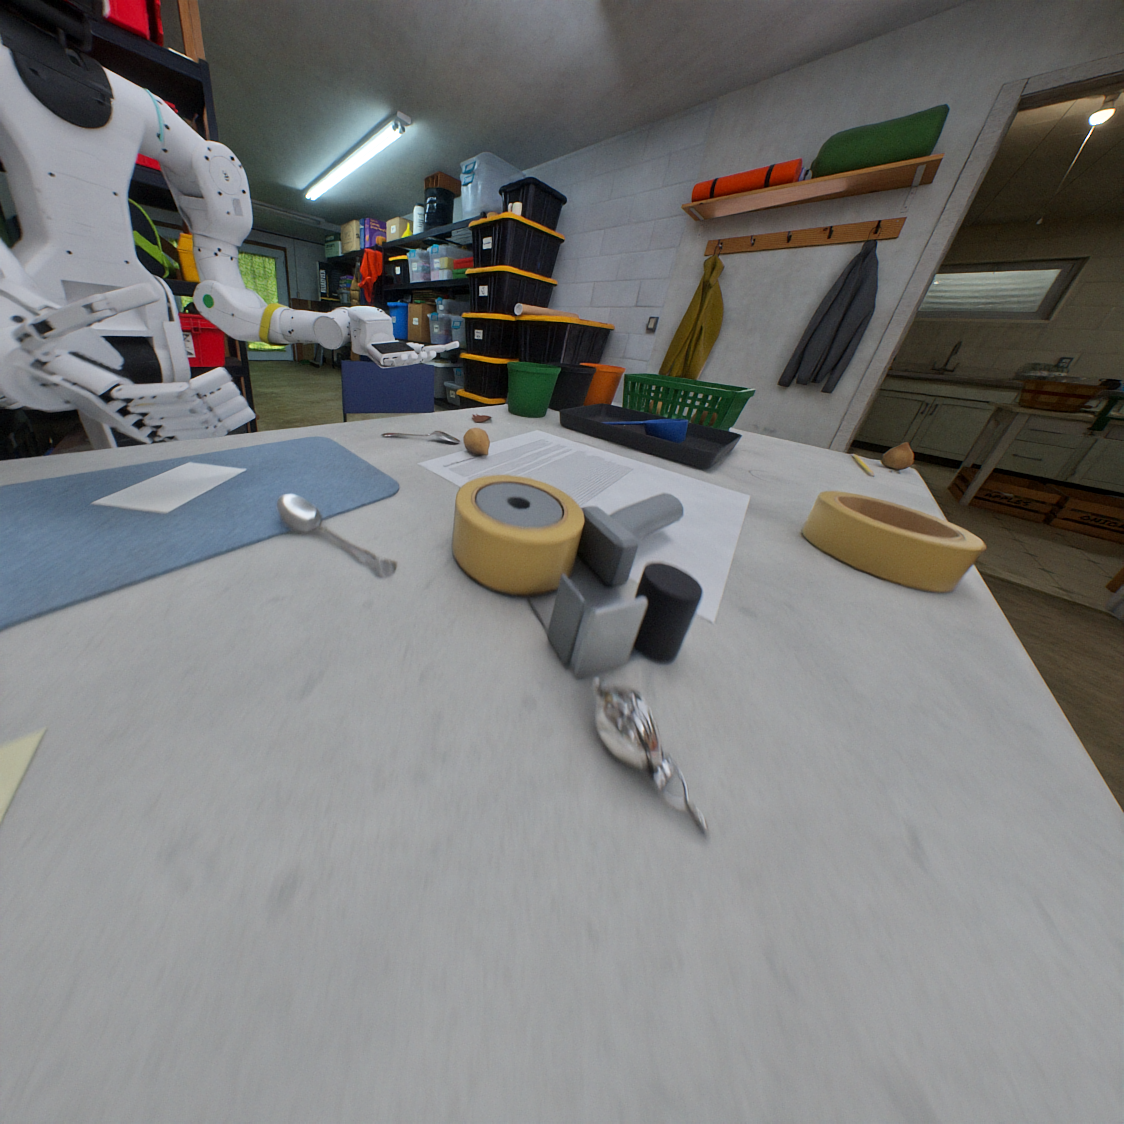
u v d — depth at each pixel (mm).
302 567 253
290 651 189
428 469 445
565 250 3016
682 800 141
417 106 2421
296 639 196
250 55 2081
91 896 106
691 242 2295
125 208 587
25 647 179
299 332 760
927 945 111
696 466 541
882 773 157
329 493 357
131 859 114
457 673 185
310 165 3520
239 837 121
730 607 251
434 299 3842
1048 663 1134
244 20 1834
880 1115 85
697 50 1768
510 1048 89
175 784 133
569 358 2479
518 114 2409
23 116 469
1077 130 1979
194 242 737
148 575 228
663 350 2529
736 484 491
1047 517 2258
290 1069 84
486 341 2828
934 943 112
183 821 123
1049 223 3075
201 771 137
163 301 676
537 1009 95
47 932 100
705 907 115
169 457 414
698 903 115
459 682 181
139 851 116
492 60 1952
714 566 297
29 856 113
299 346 6847
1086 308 3007
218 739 148
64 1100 79
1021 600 1447
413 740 153
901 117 1464
